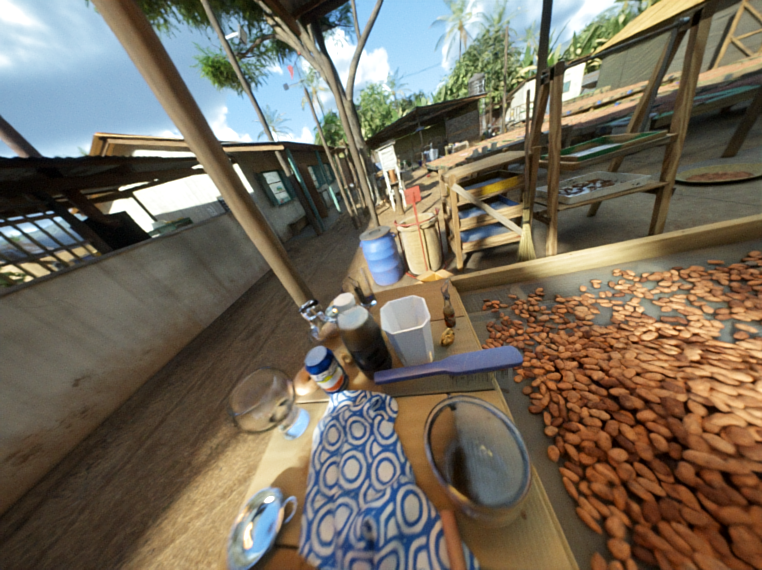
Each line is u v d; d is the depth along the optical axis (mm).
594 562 233
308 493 315
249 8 5996
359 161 2716
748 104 3785
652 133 1456
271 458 384
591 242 1880
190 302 2768
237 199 648
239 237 3765
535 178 1584
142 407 1880
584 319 478
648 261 568
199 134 561
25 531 1250
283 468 364
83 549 1075
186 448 1387
